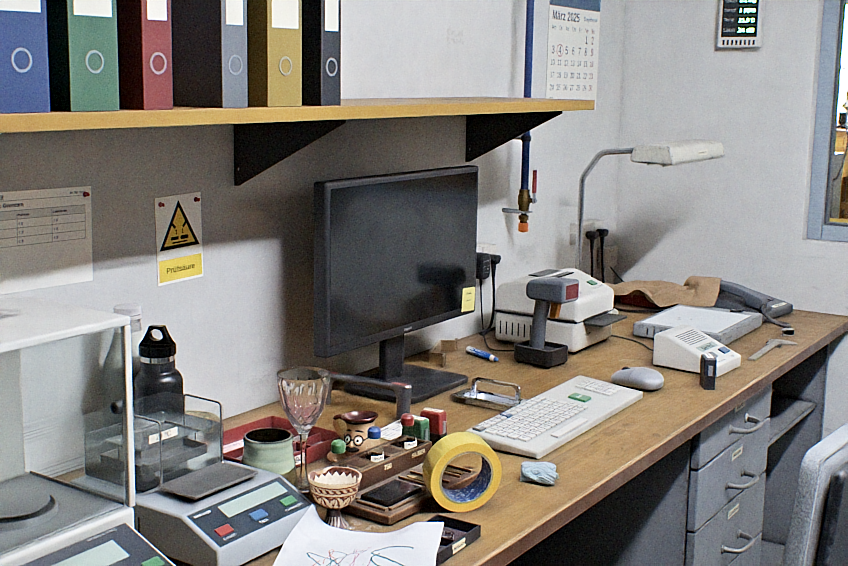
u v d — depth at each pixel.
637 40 3.299
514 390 2.281
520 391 2.158
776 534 3.218
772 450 3.193
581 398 2.147
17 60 1.300
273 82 1.662
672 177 3.293
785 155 3.104
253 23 1.654
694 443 2.243
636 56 3.307
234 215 2.039
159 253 1.897
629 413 2.139
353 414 1.864
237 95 1.602
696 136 3.237
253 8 1.651
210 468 1.568
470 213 2.422
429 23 2.483
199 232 1.969
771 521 3.221
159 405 1.688
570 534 2.425
